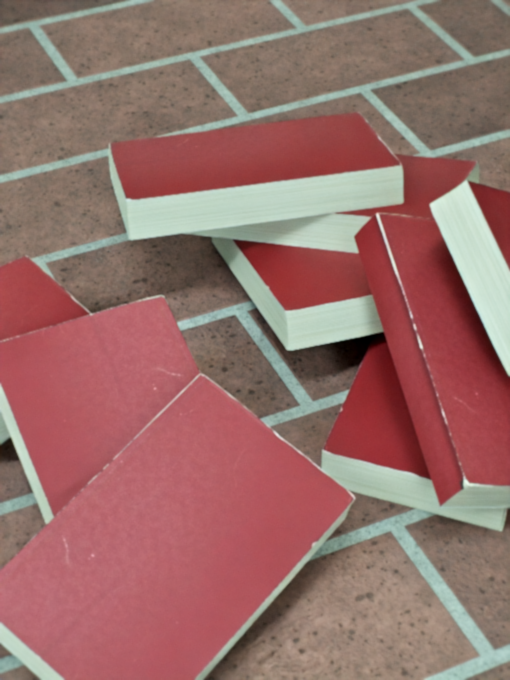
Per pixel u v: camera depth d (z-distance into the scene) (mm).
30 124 1150
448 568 819
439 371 812
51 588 733
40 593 731
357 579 812
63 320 893
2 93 1183
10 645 735
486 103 1181
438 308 839
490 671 767
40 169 1106
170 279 1007
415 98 1185
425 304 835
